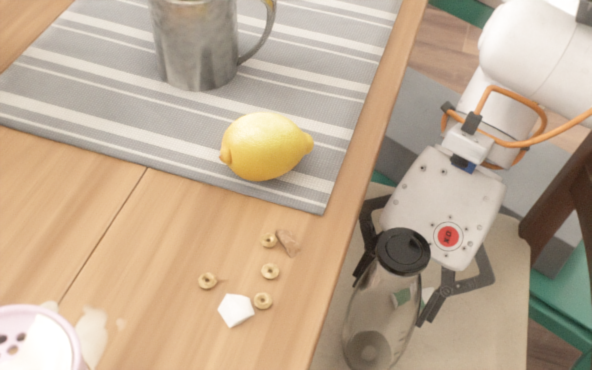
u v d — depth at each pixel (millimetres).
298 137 466
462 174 600
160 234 452
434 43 1892
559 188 751
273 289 429
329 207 479
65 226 451
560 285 1090
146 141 506
